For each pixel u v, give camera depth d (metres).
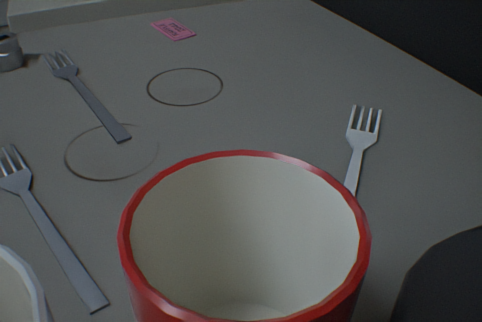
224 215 0.214
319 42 0.494
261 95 0.415
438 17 0.431
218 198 0.208
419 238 0.292
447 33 0.428
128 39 0.498
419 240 0.291
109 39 0.499
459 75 0.432
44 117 0.390
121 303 0.257
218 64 0.457
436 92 0.423
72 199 0.318
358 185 0.329
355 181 0.327
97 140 0.367
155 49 0.480
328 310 0.141
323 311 0.140
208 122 0.385
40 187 0.326
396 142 0.366
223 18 0.538
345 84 0.430
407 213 0.309
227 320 0.138
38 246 0.286
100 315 0.251
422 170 0.341
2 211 0.308
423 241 0.291
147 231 0.186
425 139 0.369
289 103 0.406
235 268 0.235
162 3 0.582
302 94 0.417
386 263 0.278
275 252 0.224
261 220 0.215
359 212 0.170
